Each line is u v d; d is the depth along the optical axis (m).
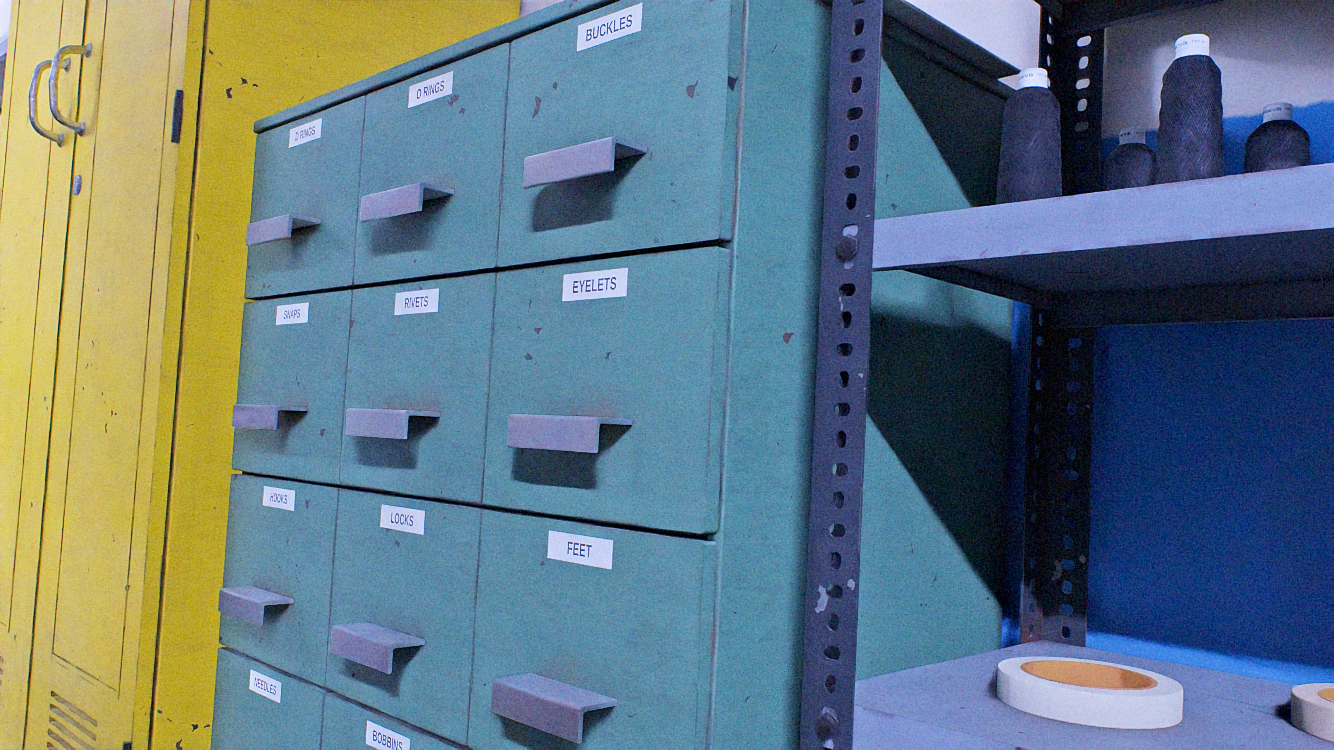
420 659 0.888
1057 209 0.582
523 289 0.827
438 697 0.865
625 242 0.749
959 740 0.598
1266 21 0.847
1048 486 0.920
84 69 1.464
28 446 1.513
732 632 0.689
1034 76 0.684
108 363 1.305
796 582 0.737
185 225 1.204
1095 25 0.911
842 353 0.708
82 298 1.394
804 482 0.744
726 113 0.691
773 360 0.720
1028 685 0.650
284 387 1.100
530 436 0.753
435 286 0.915
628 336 0.739
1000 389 0.950
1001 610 0.950
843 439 0.706
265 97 1.268
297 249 1.103
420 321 0.928
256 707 1.089
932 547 0.866
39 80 1.490
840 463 0.703
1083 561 0.894
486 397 0.851
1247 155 0.734
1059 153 0.681
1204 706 0.692
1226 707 0.693
